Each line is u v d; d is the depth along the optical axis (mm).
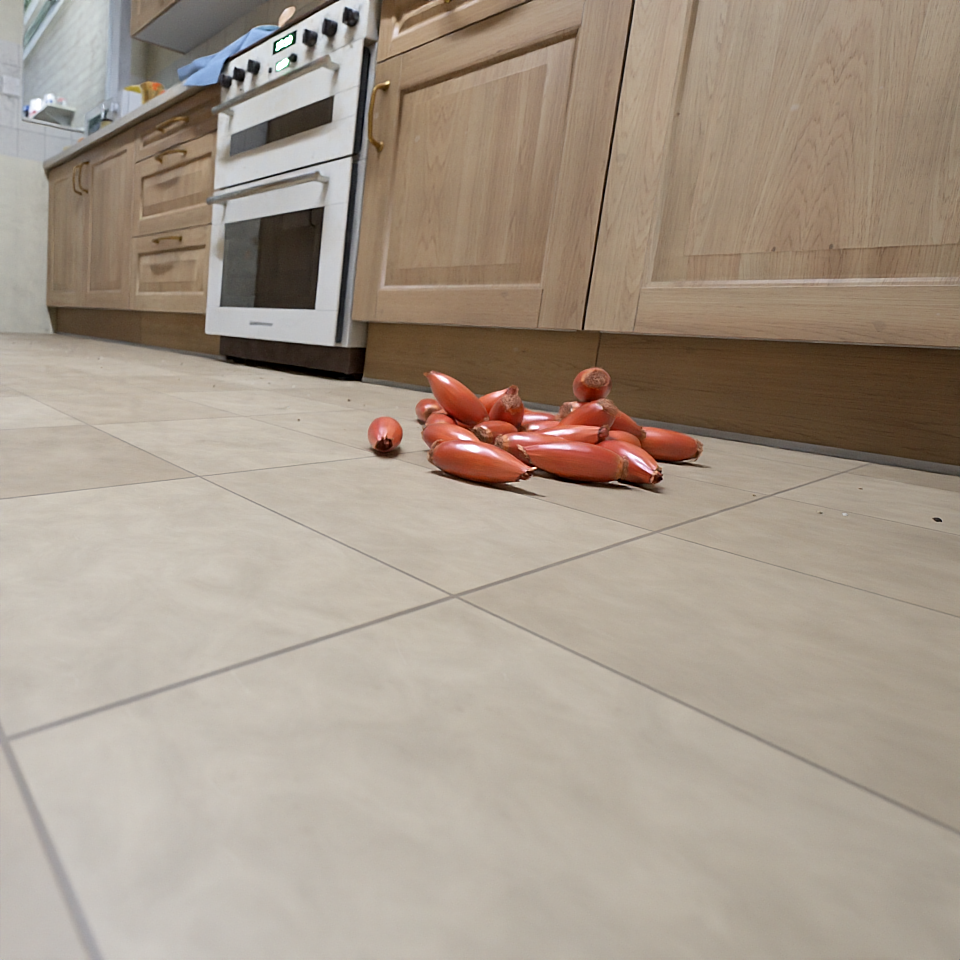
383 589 327
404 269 1287
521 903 152
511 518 462
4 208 3086
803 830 179
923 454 729
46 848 160
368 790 186
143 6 2753
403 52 1274
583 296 988
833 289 746
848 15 729
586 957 139
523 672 255
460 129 1166
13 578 318
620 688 247
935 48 674
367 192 1364
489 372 1195
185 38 2847
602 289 964
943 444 716
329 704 227
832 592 354
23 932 139
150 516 426
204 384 1252
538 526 447
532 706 232
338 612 299
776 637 296
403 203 1285
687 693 245
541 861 164
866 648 290
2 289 3145
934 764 211
